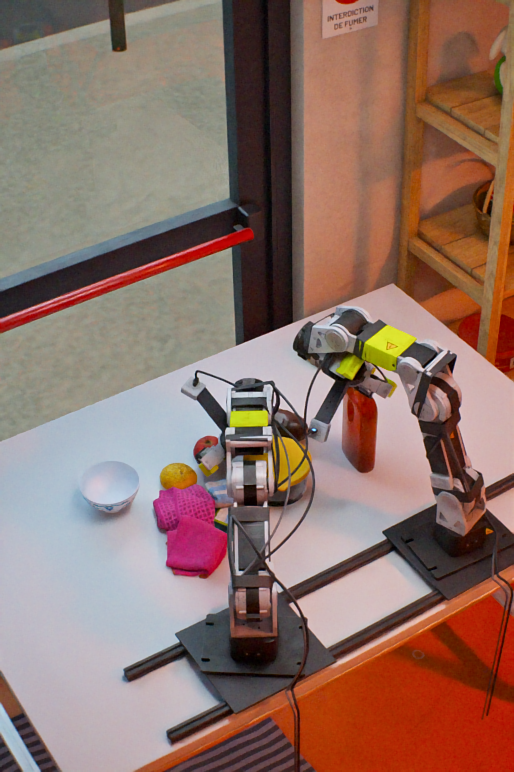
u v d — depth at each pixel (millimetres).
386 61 2700
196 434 2557
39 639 2143
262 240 2897
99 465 2407
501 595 2959
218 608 2198
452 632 3143
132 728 1996
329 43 2582
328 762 2843
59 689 2057
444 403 2070
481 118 2671
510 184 2601
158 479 2456
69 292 2661
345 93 2688
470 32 2791
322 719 2941
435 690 3001
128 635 2151
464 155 3017
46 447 2531
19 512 2387
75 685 2064
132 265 2719
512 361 3156
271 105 2657
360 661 2128
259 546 2044
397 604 2198
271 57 2581
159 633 2154
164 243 2735
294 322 3077
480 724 2915
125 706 2031
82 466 2487
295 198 2834
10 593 2226
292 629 2114
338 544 2314
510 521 2350
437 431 2102
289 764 2832
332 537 2328
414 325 2832
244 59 2570
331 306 3053
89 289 2599
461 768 2818
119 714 2018
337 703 2978
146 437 2552
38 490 2434
